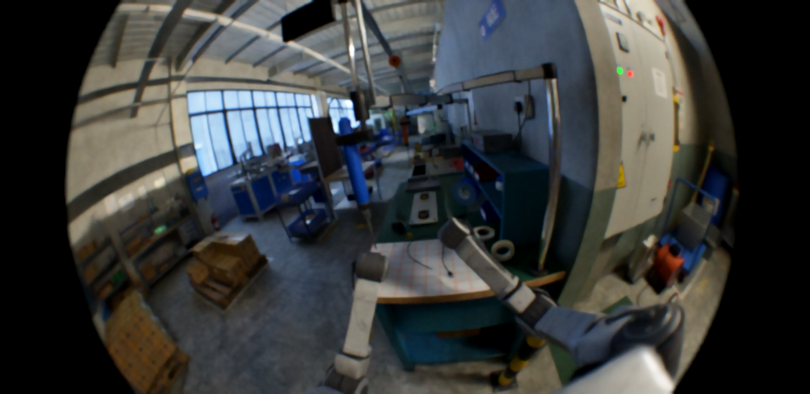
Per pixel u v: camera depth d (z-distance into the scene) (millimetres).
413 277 619
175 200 2390
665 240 613
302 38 4482
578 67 291
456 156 2126
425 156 2524
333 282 1772
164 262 1675
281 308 1425
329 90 11060
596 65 236
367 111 406
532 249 599
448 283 563
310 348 1041
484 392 618
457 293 516
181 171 2629
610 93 249
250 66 4785
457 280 566
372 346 1073
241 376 641
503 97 857
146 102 1310
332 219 3240
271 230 3159
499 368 737
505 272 397
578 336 140
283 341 1071
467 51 1257
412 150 8772
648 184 456
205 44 2228
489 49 837
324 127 3082
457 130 2729
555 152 370
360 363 286
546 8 292
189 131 2752
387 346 1065
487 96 1105
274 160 4435
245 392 521
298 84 7877
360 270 388
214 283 1515
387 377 832
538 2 308
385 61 8870
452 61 1956
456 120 2651
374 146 6347
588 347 101
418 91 18016
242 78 4531
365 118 404
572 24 236
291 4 2775
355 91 382
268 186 4128
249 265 1872
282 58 5505
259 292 1618
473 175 1067
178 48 1610
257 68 5153
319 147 2889
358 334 326
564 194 482
